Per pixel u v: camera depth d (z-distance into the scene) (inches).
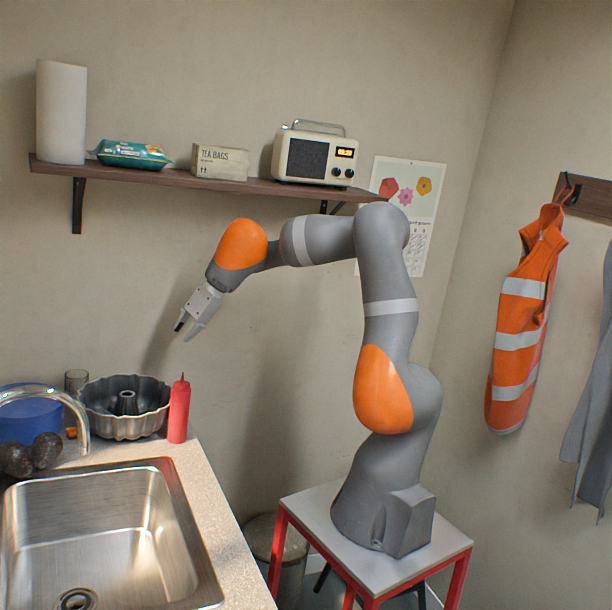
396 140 79.77
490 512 83.59
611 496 66.94
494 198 82.95
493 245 83.03
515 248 79.43
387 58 75.42
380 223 55.32
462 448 88.68
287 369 84.71
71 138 58.11
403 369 55.54
